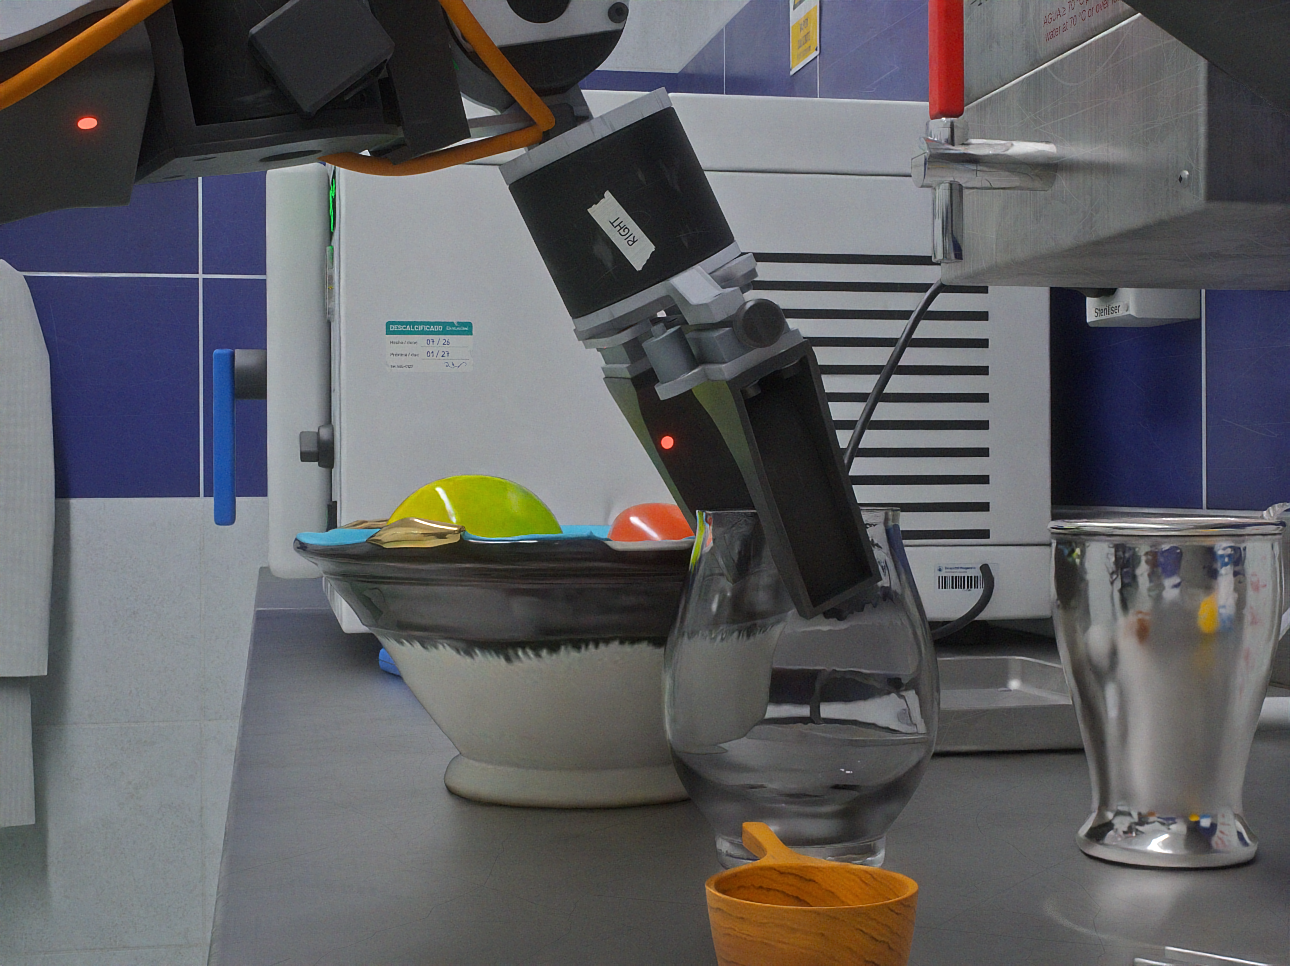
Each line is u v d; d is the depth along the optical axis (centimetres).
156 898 273.0
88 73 46.1
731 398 49.9
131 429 272.4
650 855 61.4
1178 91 81.7
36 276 269.9
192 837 274.0
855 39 201.0
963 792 73.4
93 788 271.3
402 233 127.9
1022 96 98.7
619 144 53.8
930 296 126.5
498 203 129.2
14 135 46.9
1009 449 136.4
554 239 55.1
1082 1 91.3
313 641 144.5
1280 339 116.8
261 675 119.3
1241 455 121.5
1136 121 85.7
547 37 53.3
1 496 254.2
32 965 269.6
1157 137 83.7
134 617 272.4
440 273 128.4
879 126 134.5
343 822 67.7
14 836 269.1
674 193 54.5
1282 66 17.8
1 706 256.0
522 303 129.5
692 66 278.4
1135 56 85.8
